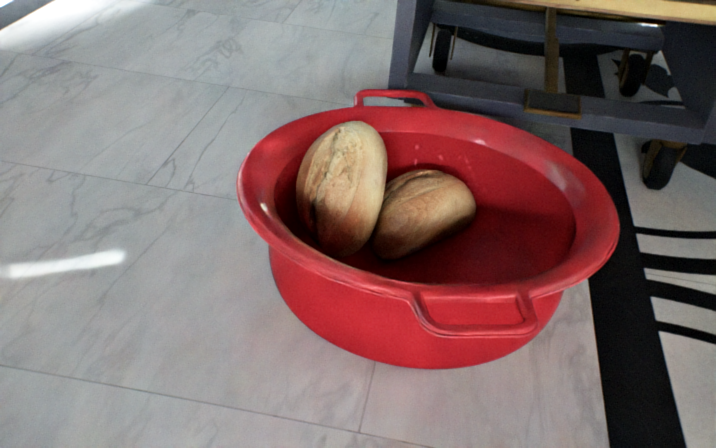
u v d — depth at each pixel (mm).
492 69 1411
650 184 1050
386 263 871
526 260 896
